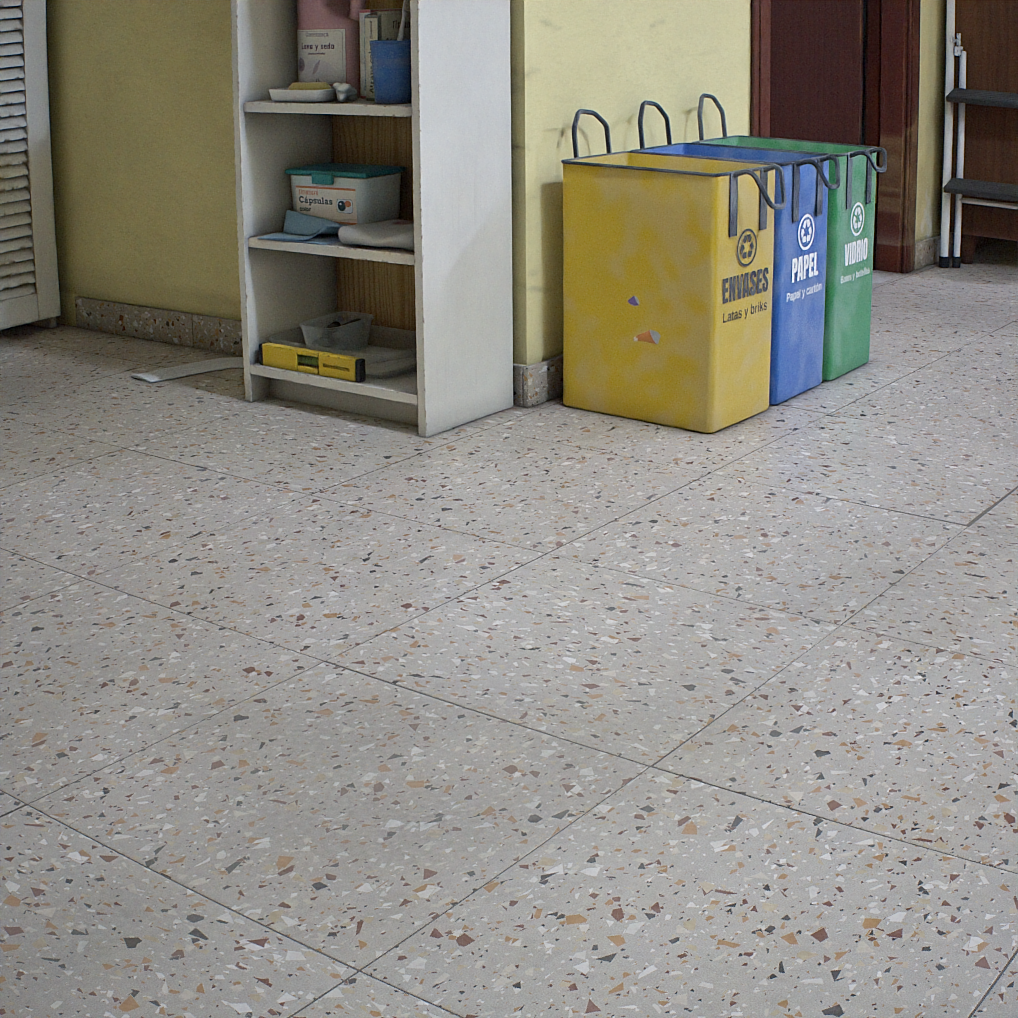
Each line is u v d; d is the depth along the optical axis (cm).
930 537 198.9
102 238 316.1
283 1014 106.2
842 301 274.4
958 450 235.9
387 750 145.4
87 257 320.6
